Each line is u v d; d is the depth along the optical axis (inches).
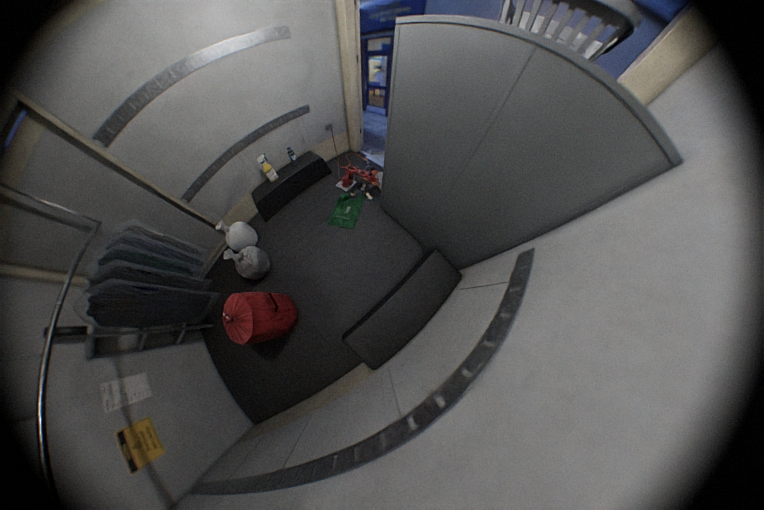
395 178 30.11
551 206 7.68
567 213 6.07
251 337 17.39
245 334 16.64
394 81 10.75
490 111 7.03
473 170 14.79
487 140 10.01
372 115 126.46
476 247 24.39
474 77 5.08
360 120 44.84
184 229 21.27
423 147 18.37
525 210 11.36
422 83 9.12
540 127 4.18
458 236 27.14
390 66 62.81
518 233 14.18
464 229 24.37
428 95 10.25
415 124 15.64
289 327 30.00
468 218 21.78
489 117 7.65
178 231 19.24
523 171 8.78
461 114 9.79
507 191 12.34
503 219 15.47
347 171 41.40
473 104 7.74
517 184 10.47
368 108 129.97
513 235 15.21
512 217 13.84
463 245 27.51
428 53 5.15
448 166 17.74
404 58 6.89
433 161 19.20
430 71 7.12
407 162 23.67
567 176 4.45
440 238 32.98
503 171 11.10
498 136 8.55
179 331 15.61
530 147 6.36
